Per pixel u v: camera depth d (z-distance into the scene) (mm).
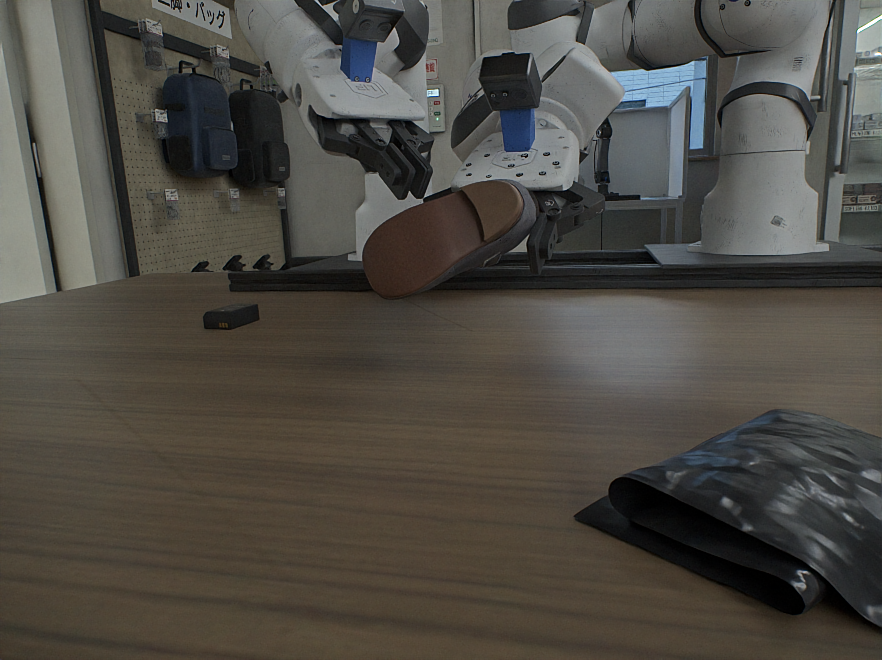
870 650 189
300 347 610
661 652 192
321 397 454
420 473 323
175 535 273
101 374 544
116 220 2042
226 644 205
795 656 188
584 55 548
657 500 273
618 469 318
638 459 328
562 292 860
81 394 488
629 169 4638
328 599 225
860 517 235
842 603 211
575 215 494
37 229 1919
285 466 339
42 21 1797
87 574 247
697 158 4589
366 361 547
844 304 696
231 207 2654
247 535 271
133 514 294
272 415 421
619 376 472
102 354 618
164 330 723
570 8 961
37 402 472
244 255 2756
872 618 198
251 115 2513
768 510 233
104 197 1991
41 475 342
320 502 297
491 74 498
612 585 226
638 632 201
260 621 215
